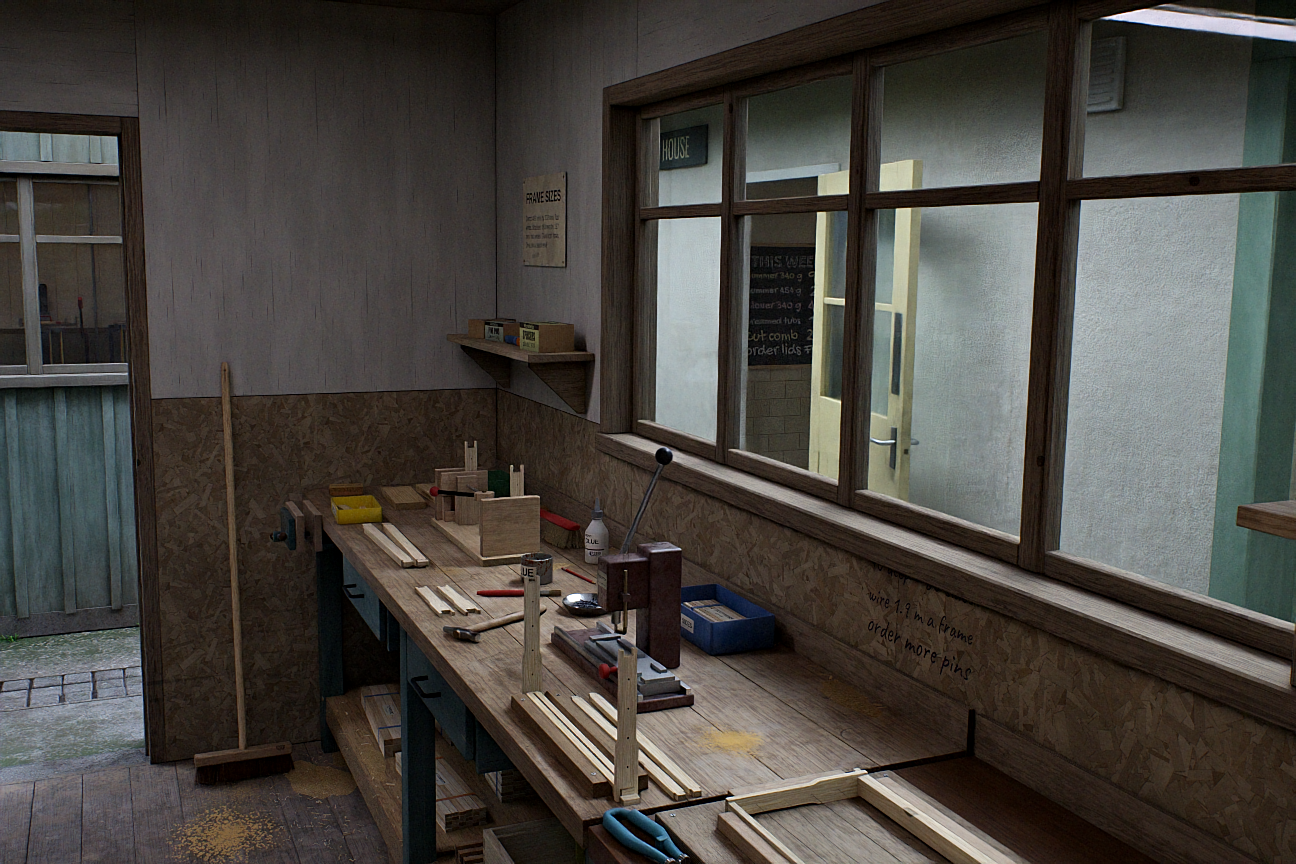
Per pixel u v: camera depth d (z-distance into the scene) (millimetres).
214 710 4194
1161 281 3769
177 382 4007
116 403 5485
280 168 4046
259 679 4241
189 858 3501
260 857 3513
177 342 3991
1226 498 3570
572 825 1823
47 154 5233
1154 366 3809
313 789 3952
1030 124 4262
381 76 4136
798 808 1788
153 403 3987
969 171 4568
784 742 2075
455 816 3252
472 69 4255
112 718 4530
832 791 1811
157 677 4101
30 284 5301
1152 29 3758
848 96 5271
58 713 4571
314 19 4027
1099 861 1680
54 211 8736
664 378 7113
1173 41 3688
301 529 3782
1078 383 4108
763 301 6884
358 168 4146
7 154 5187
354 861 3499
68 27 3748
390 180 4194
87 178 5339
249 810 3806
